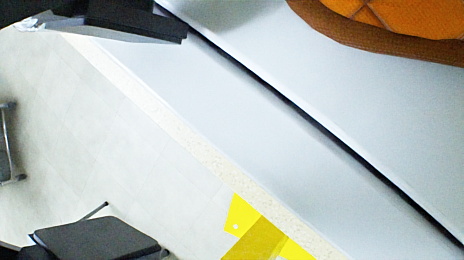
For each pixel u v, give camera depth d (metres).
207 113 0.127
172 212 1.630
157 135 1.590
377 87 0.100
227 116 0.124
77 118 1.794
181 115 0.131
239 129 0.123
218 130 0.126
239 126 0.123
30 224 2.208
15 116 2.064
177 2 0.122
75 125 1.809
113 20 0.088
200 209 1.563
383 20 0.086
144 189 1.676
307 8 0.095
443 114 0.093
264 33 0.112
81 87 1.746
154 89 0.134
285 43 0.109
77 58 1.730
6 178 1.966
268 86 0.123
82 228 0.120
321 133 0.114
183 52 0.127
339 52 0.103
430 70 0.093
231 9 0.115
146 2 0.105
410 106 0.097
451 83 0.091
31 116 1.979
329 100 0.107
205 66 0.124
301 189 0.117
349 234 0.113
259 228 1.049
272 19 0.110
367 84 0.101
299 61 0.109
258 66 0.115
